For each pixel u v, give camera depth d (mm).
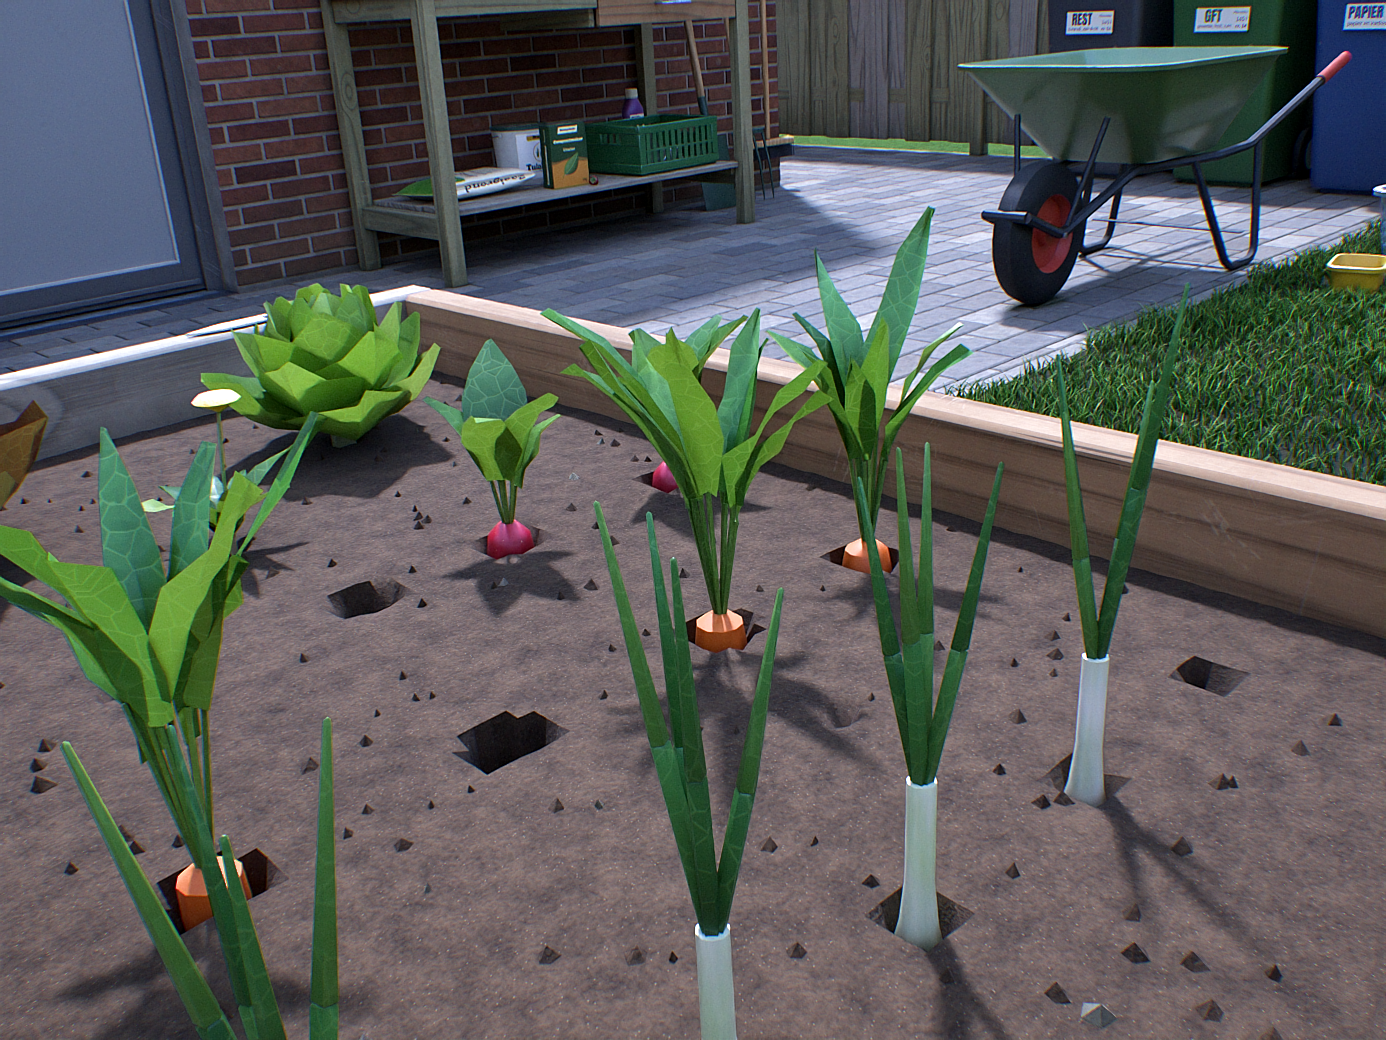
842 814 487
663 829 485
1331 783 489
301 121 4074
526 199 4081
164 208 3980
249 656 639
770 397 840
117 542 445
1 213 3659
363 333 909
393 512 813
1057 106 3242
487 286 3951
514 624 655
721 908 347
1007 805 489
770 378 837
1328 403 2473
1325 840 457
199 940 441
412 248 4472
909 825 418
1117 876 448
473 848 480
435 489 847
